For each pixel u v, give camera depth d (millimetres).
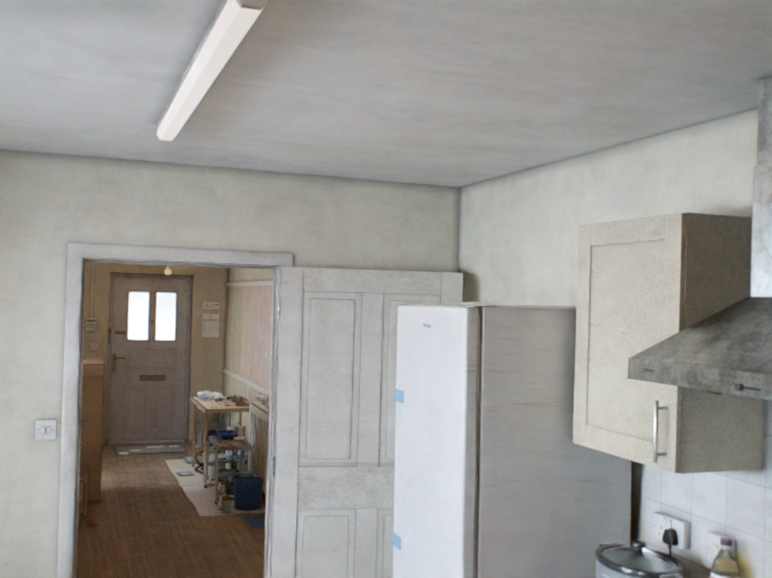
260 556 5941
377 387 3978
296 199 4020
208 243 3870
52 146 3443
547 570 2755
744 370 1842
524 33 1834
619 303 2544
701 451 2310
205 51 1891
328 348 3945
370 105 2557
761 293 2112
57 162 3635
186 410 10541
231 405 8455
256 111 2685
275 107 2620
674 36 1825
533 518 2736
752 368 1831
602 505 2832
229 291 10437
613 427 2553
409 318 3076
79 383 3710
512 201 3817
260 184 3957
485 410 2671
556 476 2767
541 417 2746
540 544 2745
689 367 1998
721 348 1986
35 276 3604
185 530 6541
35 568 3606
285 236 4001
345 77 2242
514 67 2101
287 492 3909
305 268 3927
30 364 3598
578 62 2041
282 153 3456
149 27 1866
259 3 1550
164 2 1703
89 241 3683
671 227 2323
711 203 2627
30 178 3596
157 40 1960
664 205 2835
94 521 6721
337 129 2934
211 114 2748
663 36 1827
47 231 3621
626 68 2081
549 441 2757
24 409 3589
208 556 5907
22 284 3586
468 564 2651
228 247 3903
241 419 9146
